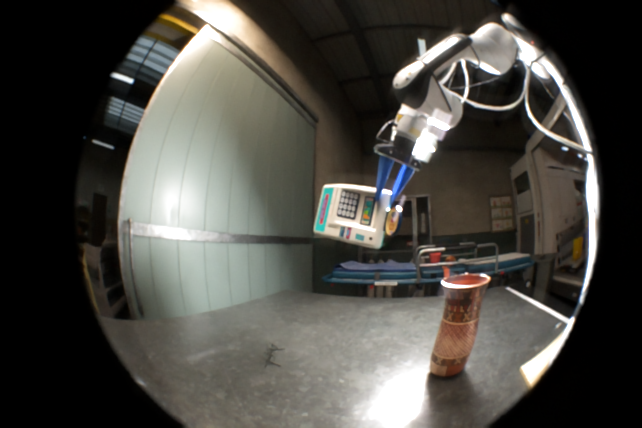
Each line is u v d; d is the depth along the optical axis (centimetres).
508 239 304.3
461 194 360.4
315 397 24.5
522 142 297.6
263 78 119.9
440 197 376.9
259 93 118.8
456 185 366.3
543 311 25.3
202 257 78.9
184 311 60.9
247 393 21.6
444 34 158.9
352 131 380.9
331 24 178.3
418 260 128.3
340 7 128.9
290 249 154.2
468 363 26.3
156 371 11.2
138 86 139.8
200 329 43.9
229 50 80.5
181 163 68.4
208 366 26.2
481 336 36.4
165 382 10.0
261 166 126.1
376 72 257.8
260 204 124.6
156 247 54.0
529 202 190.3
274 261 134.0
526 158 180.9
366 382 29.8
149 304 42.5
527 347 16.0
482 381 16.5
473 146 344.6
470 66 209.1
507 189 316.2
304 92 197.7
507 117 311.3
